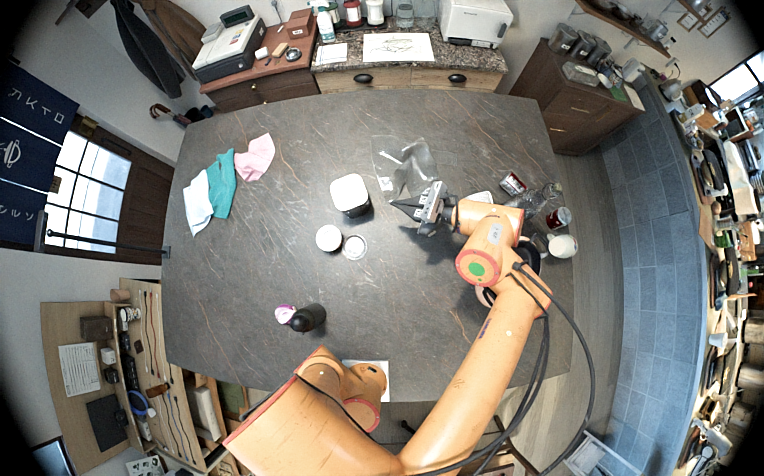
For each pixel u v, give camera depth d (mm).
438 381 696
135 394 739
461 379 259
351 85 1089
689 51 518
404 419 1436
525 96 1367
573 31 813
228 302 764
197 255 801
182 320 753
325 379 353
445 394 255
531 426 1353
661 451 559
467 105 877
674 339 854
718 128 781
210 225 822
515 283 347
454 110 874
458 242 779
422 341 725
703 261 603
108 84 698
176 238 819
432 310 742
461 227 477
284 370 716
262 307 759
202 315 756
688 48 506
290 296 764
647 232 1270
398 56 928
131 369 782
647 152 1188
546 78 1085
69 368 416
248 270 784
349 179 695
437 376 699
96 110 667
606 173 1728
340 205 681
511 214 413
